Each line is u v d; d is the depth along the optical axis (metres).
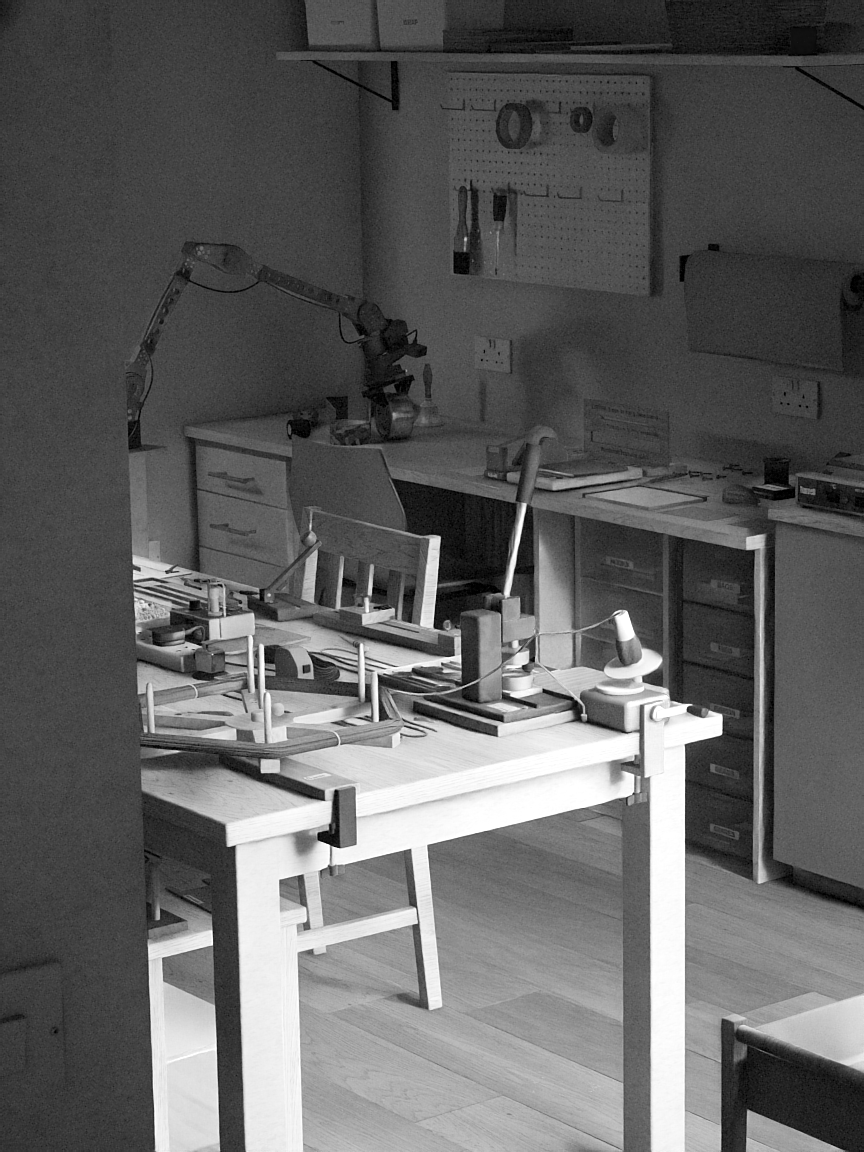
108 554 1.773
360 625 4.918
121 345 1.756
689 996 5.316
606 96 6.834
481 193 7.265
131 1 7.210
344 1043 5.110
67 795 1.781
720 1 6.145
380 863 6.167
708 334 6.512
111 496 1.768
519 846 6.271
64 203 1.717
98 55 1.716
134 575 5.468
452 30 6.839
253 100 7.473
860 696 5.662
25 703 1.753
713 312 6.481
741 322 6.415
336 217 7.687
